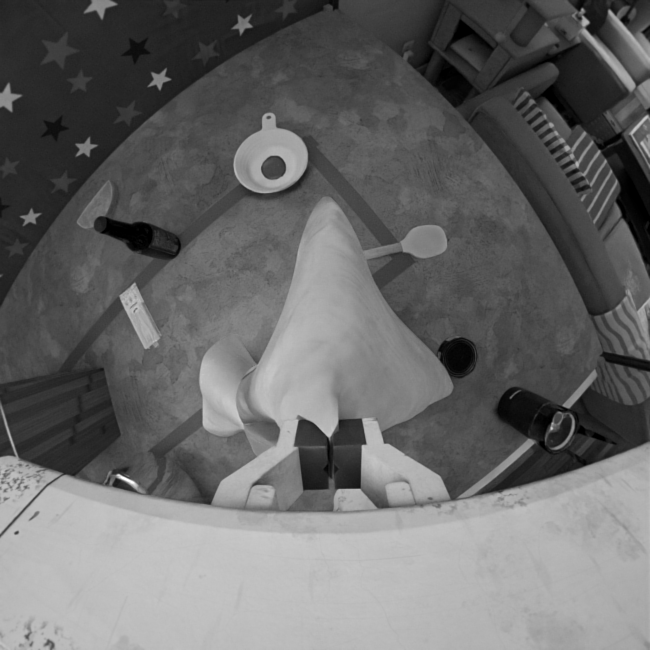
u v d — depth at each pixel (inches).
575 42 29.43
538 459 59.82
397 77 20.91
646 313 39.33
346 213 22.08
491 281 22.46
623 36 28.65
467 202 21.92
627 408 29.54
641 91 46.69
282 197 21.98
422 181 21.81
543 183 25.00
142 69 15.85
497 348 22.92
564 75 40.04
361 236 22.23
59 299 22.64
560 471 60.28
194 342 22.93
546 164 24.25
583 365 23.06
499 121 24.25
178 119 21.26
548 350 22.93
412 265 22.40
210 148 21.57
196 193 21.92
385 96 21.12
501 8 25.27
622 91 30.84
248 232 22.21
